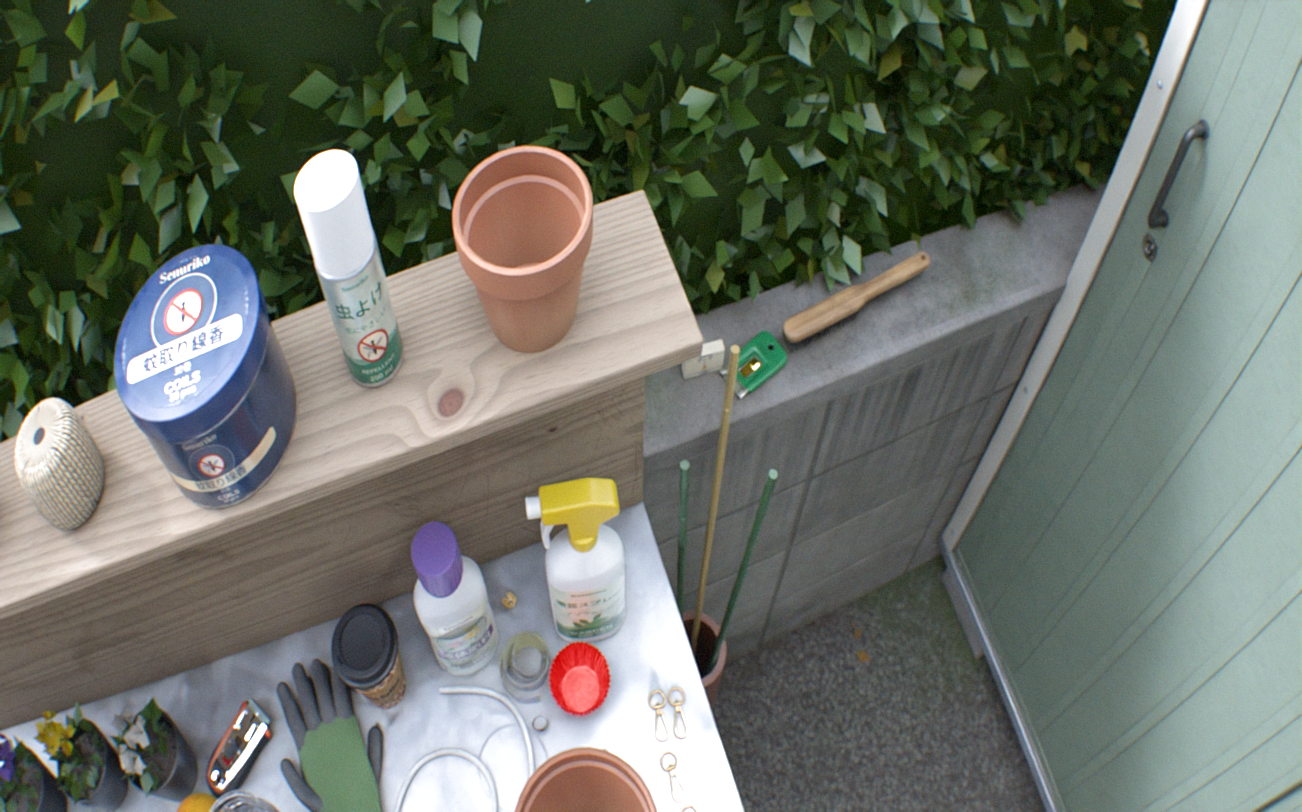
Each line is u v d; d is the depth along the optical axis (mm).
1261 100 778
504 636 1024
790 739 1740
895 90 1105
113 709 932
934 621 1869
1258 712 933
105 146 696
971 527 1705
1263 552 905
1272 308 830
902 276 1178
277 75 747
